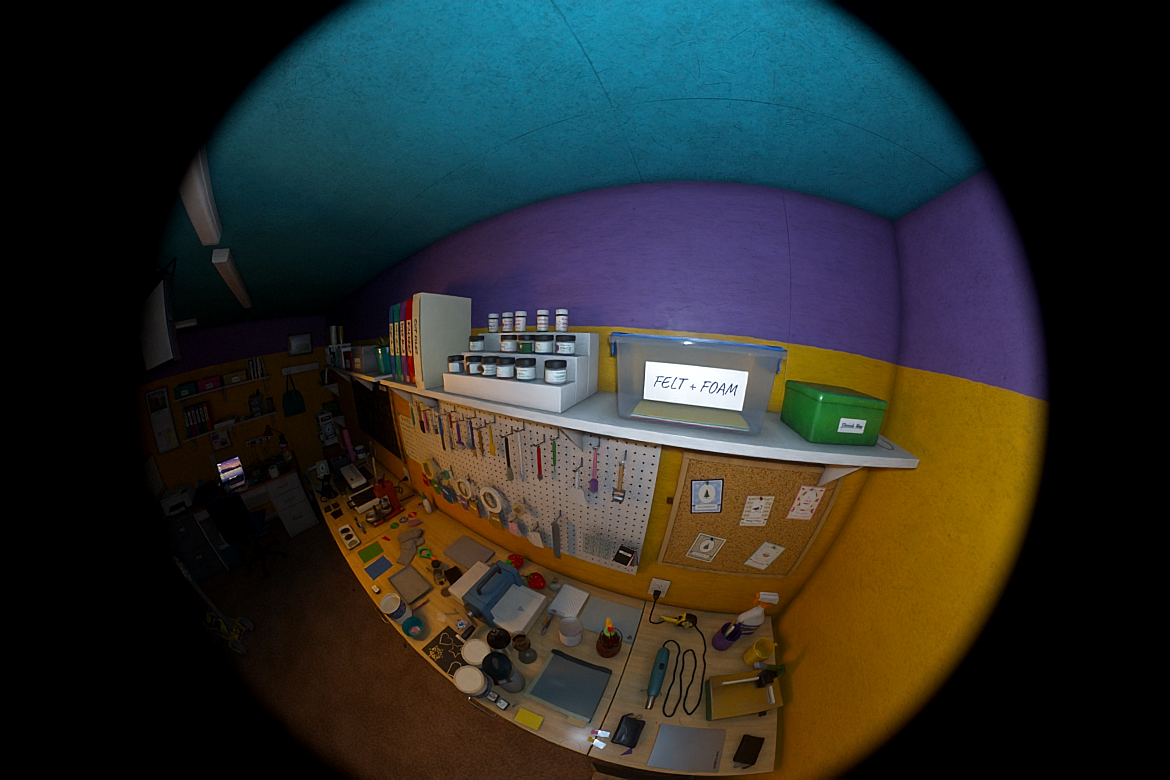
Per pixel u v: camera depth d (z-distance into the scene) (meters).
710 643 0.515
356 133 0.151
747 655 0.407
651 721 0.270
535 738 0.405
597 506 0.702
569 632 0.547
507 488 0.844
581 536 0.757
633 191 0.499
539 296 0.662
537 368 0.523
